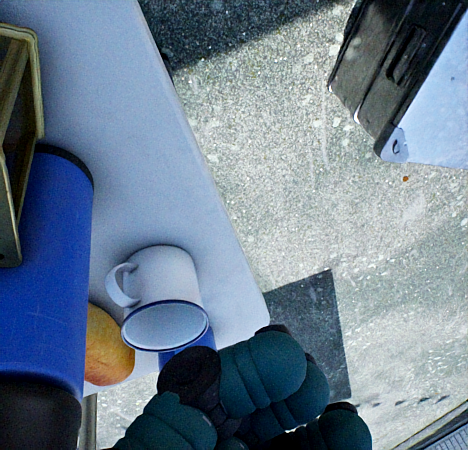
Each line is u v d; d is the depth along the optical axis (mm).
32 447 164
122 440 70
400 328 2392
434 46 762
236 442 85
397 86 871
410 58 826
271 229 1524
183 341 417
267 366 75
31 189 265
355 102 999
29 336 192
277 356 75
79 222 274
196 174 360
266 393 75
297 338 2208
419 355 2773
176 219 394
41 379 188
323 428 93
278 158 1288
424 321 2393
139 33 268
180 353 84
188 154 344
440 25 767
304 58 1067
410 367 2903
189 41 975
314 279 1828
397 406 3529
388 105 895
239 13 953
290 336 81
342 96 1066
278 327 84
